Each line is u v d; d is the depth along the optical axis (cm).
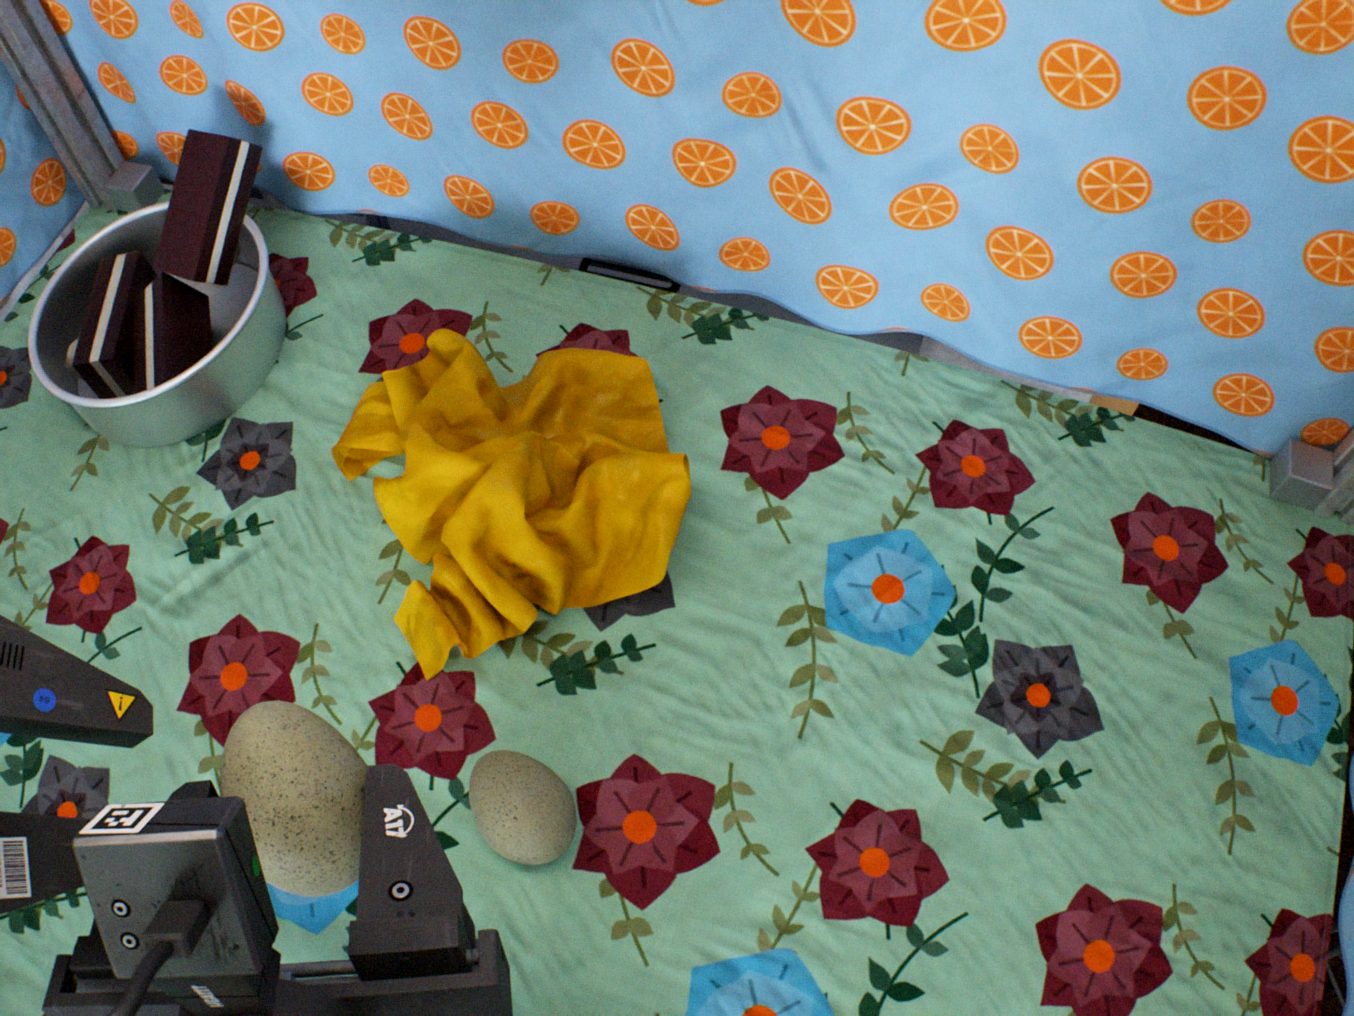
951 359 110.5
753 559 71.0
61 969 27.5
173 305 76.4
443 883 31.0
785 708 65.8
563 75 67.7
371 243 86.2
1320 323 61.5
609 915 59.7
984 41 55.0
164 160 88.6
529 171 76.2
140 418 72.8
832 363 78.8
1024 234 65.7
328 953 58.5
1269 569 69.6
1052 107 56.4
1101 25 50.1
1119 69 52.0
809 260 75.0
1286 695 64.9
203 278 76.2
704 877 60.8
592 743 65.0
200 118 82.9
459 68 68.6
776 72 62.1
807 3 56.2
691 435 75.9
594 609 69.4
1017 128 59.2
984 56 56.0
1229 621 67.7
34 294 85.5
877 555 70.9
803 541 71.6
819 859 61.1
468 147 75.7
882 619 68.6
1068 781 62.9
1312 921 57.3
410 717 65.9
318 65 72.9
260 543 72.3
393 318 82.0
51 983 27.0
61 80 78.1
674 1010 56.9
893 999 56.8
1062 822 61.6
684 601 69.6
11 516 73.9
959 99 59.2
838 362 78.9
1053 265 66.9
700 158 69.7
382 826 32.9
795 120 64.6
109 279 78.4
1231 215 58.2
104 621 69.4
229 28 69.9
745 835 62.0
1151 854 60.2
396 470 75.0
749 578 70.3
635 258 83.2
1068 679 66.2
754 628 68.6
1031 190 62.4
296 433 76.8
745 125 66.7
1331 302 59.7
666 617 69.1
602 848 61.7
